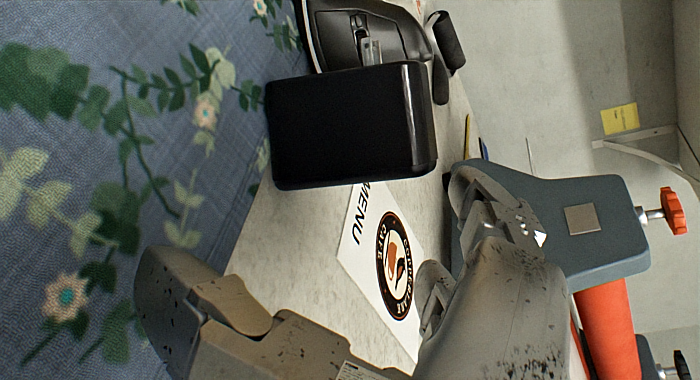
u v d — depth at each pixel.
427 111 0.248
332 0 0.320
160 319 0.136
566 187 0.532
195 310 0.130
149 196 0.176
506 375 0.112
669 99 0.992
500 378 0.111
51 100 0.150
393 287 0.372
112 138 0.167
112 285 0.155
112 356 0.149
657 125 1.034
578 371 0.522
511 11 0.875
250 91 0.253
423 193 0.513
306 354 0.124
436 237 0.520
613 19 0.882
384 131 0.237
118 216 0.162
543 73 0.956
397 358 0.350
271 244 0.240
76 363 0.139
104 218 0.157
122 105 0.175
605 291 0.517
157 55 0.196
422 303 0.235
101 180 0.160
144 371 0.158
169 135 0.193
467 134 0.833
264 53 0.273
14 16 0.145
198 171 0.203
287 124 0.248
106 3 0.178
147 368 0.159
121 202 0.165
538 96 0.991
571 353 0.488
